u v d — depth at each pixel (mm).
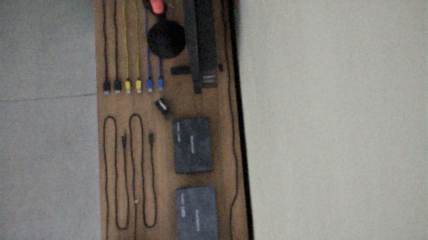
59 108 2124
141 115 1550
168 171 1514
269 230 1046
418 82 257
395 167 299
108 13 1620
